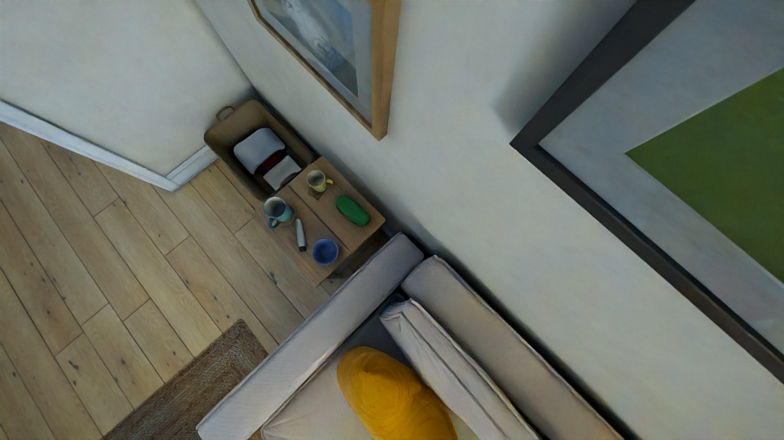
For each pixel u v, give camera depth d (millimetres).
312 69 562
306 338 933
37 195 1688
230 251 1620
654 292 301
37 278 1564
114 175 1726
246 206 1689
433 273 820
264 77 1132
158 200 1690
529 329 803
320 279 1032
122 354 1474
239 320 1522
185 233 1642
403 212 964
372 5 280
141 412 1401
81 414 1399
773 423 300
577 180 249
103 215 1662
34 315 1514
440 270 822
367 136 670
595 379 669
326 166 1144
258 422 867
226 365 1465
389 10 276
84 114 1100
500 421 658
